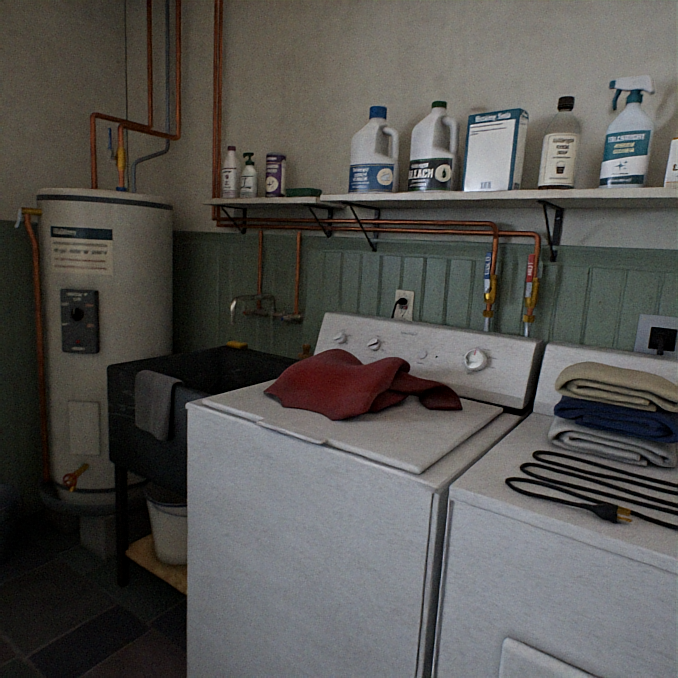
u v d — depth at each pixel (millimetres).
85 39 2284
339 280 1870
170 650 1632
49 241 1912
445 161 1430
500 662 817
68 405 1984
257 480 1158
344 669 1068
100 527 2044
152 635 1690
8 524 1988
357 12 1710
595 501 819
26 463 2333
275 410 1200
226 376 2152
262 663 1217
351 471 1000
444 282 1634
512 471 927
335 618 1067
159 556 1847
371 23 1684
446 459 1010
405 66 1631
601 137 1339
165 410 1563
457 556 864
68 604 1812
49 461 2136
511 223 1496
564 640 775
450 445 1043
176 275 2406
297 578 1118
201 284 2311
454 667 891
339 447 1026
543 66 1400
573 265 1406
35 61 2133
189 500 1313
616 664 736
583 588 751
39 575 1955
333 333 1671
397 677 990
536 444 1069
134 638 1675
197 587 1335
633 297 1335
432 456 979
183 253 2360
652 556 694
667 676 699
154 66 2337
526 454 1011
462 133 1550
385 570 979
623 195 1117
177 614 1792
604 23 1307
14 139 2110
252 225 2040
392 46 1650
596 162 1352
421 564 931
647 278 1312
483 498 826
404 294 1716
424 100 1608
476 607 854
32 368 2296
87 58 2303
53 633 1677
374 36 1683
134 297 1987
